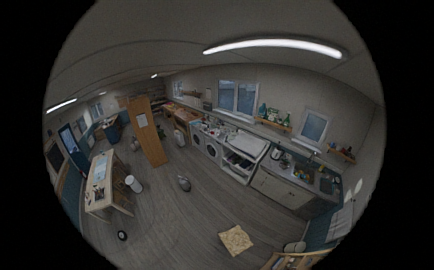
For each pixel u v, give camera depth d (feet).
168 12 0.595
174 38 1.559
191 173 7.299
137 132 5.559
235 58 4.210
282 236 2.140
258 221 3.610
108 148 8.532
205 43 2.166
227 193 5.738
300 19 0.375
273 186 4.306
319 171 3.035
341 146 2.042
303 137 4.054
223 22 1.043
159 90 16.945
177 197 5.297
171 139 11.484
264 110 5.276
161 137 11.255
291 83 3.718
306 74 2.902
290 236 1.882
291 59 2.345
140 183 5.514
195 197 5.443
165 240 2.365
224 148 6.815
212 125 8.275
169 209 4.386
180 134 9.500
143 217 3.318
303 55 1.546
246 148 5.308
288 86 3.907
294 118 4.208
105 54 0.838
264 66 4.437
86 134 6.228
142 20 0.554
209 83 8.245
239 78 5.975
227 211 4.535
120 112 13.341
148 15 0.504
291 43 1.000
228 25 1.141
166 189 5.736
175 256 1.512
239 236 1.900
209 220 4.003
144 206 4.080
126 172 6.230
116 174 4.406
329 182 2.157
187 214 4.271
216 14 0.803
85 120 6.385
